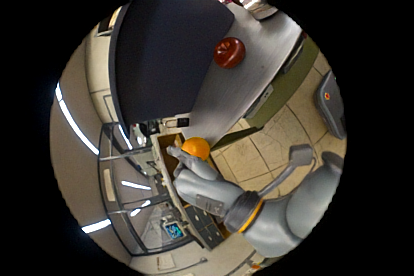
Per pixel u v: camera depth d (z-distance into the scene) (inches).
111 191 35.14
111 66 2.56
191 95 9.89
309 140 13.84
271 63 3.11
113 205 35.77
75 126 15.45
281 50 1.97
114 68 2.83
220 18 2.76
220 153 57.64
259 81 4.37
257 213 2.00
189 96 9.86
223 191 3.37
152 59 4.51
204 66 7.33
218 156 59.52
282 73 13.75
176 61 5.67
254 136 35.91
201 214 35.88
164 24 2.40
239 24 2.93
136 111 7.36
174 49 4.65
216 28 3.80
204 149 8.87
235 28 3.51
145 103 7.37
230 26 3.69
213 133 9.50
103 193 31.21
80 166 16.57
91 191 18.56
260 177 34.03
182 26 3.04
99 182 31.67
